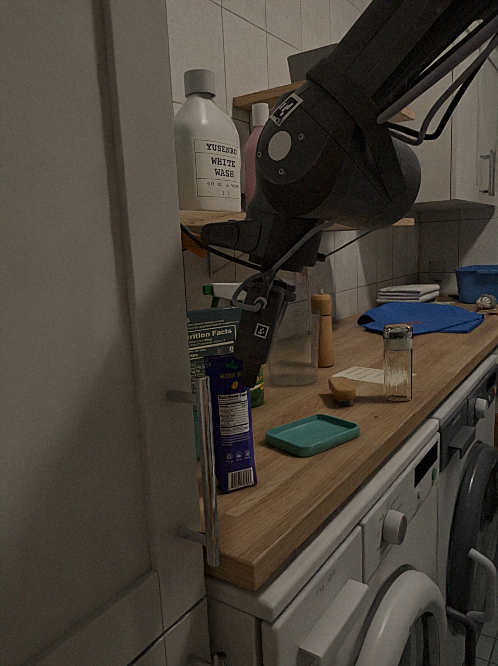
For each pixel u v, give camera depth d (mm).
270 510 578
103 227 396
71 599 391
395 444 802
